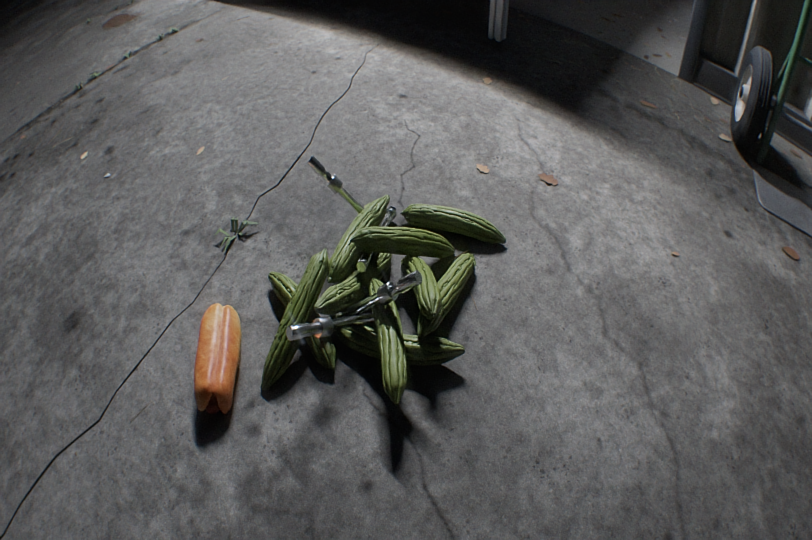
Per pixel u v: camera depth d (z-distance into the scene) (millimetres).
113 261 777
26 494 468
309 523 496
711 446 530
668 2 2086
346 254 680
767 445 516
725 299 705
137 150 1039
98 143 1085
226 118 1111
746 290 718
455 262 725
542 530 485
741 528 447
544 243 799
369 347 631
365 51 1359
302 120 1083
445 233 815
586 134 1050
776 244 803
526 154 982
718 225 840
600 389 606
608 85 1248
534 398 602
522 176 928
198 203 883
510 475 533
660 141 1051
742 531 444
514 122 1073
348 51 1363
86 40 1813
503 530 489
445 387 617
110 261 777
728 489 485
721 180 952
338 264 665
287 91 1192
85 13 2255
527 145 1007
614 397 596
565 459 542
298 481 529
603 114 1124
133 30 1773
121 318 687
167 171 966
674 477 509
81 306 702
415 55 1333
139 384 607
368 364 642
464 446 561
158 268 764
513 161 963
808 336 636
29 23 2525
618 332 669
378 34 1457
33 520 446
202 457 542
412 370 636
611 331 671
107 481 503
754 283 729
